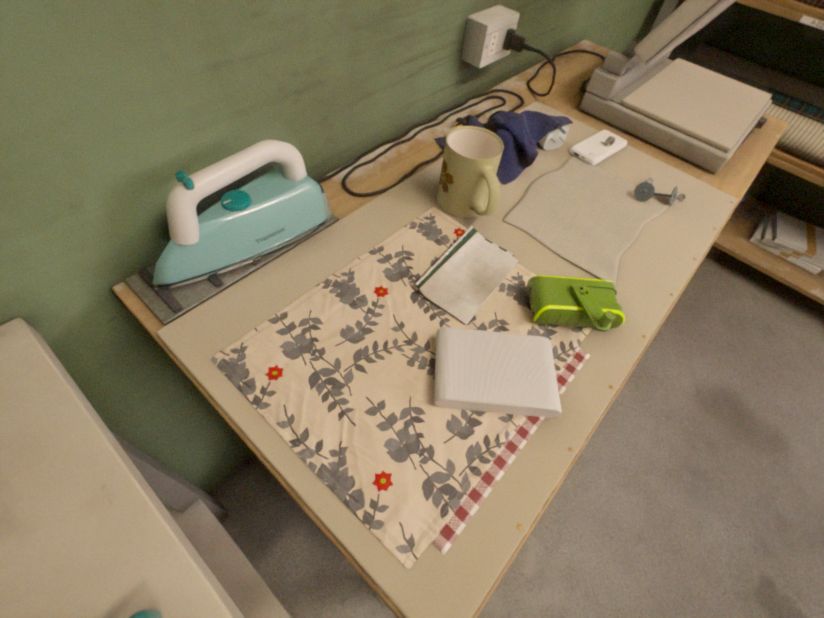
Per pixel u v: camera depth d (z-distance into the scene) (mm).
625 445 1441
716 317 1836
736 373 1667
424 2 727
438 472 475
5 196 443
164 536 397
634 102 957
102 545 388
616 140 924
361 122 786
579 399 549
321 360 545
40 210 475
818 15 1331
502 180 815
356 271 642
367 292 620
